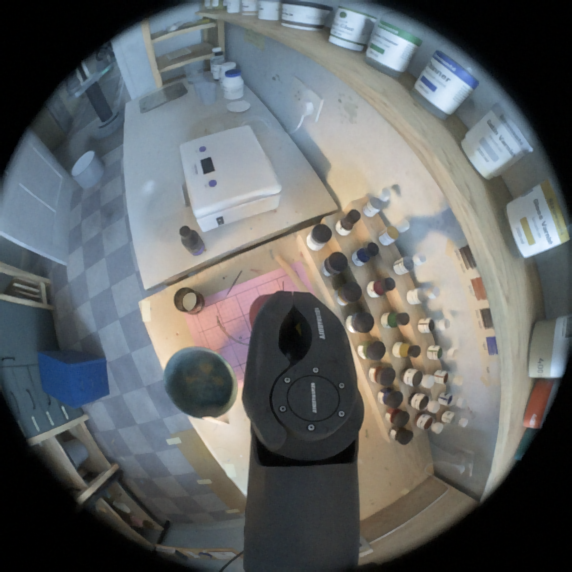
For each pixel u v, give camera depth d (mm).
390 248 419
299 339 168
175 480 1062
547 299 119
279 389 106
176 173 546
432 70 91
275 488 72
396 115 131
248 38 427
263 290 510
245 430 448
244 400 99
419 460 461
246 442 442
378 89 134
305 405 99
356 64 145
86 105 1630
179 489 1044
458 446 345
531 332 108
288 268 522
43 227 920
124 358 1215
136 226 508
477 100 108
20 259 1049
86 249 1305
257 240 546
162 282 499
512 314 107
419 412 407
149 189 530
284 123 629
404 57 111
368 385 456
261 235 536
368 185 442
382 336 430
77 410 965
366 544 245
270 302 167
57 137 1305
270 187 449
